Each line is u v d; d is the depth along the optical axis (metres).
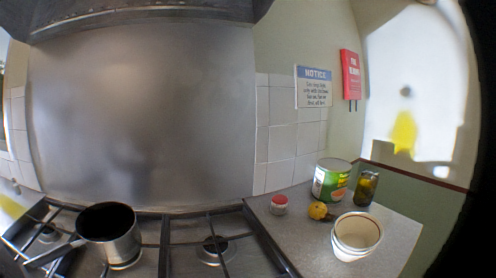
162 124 0.505
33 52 0.362
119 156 0.478
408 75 0.411
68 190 0.428
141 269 0.247
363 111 0.751
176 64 0.504
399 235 0.127
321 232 0.314
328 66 0.651
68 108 0.427
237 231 0.425
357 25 0.719
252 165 0.580
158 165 0.508
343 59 0.653
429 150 0.254
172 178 0.520
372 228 0.189
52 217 0.279
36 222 0.233
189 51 0.511
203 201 0.548
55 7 0.341
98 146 0.459
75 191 0.436
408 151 0.407
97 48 0.441
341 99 0.684
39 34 0.334
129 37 0.465
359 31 0.717
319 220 0.369
